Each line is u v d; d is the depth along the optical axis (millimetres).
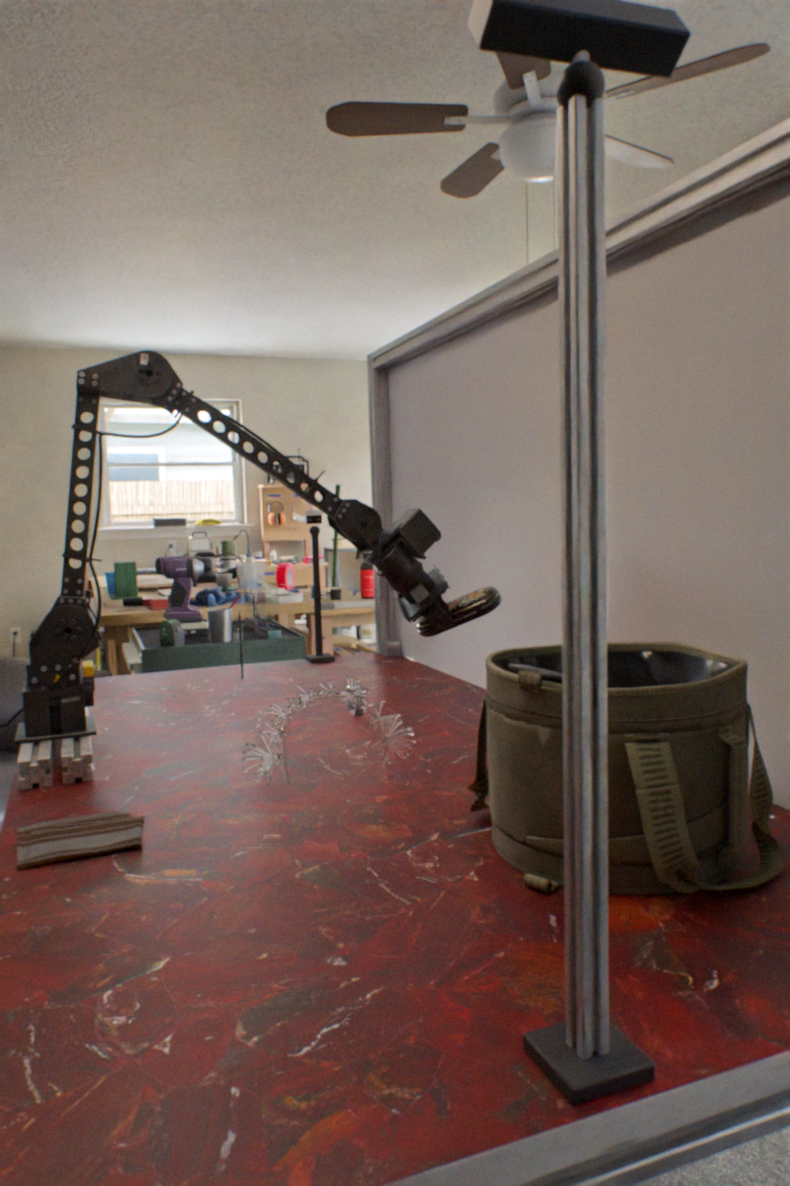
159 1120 495
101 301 4862
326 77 2447
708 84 2553
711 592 1060
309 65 2379
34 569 6216
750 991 609
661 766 727
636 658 978
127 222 3588
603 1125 492
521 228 3811
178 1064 546
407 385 1946
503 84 2137
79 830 954
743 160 925
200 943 700
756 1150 1521
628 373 1188
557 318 1347
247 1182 447
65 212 3452
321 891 791
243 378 6633
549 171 2191
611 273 1210
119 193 3268
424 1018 588
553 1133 480
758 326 963
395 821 965
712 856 776
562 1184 503
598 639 500
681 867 736
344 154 2974
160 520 6444
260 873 835
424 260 4252
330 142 2875
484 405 1598
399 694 1640
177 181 3169
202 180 3166
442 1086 518
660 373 1125
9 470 6104
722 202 984
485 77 2473
